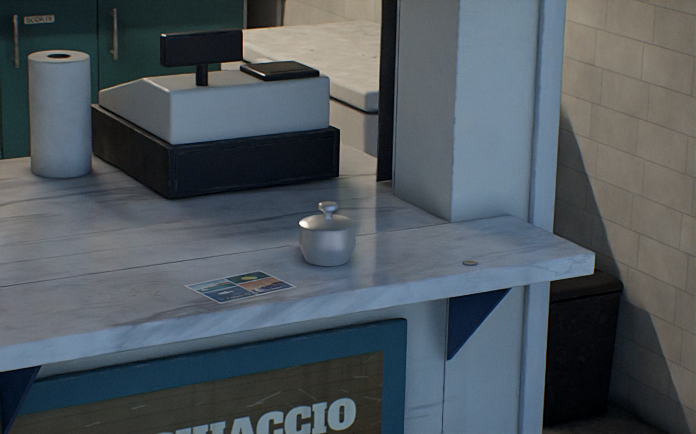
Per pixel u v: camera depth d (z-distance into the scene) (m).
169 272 3.070
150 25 6.333
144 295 2.957
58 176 3.607
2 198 3.467
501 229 3.344
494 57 3.334
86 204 3.441
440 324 3.430
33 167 3.631
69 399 3.064
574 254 3.211
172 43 3.435
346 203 3.484
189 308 2.902
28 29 6.128
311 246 3.099
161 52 3.447
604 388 5.026
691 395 4.835
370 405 3.362
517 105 3.386
